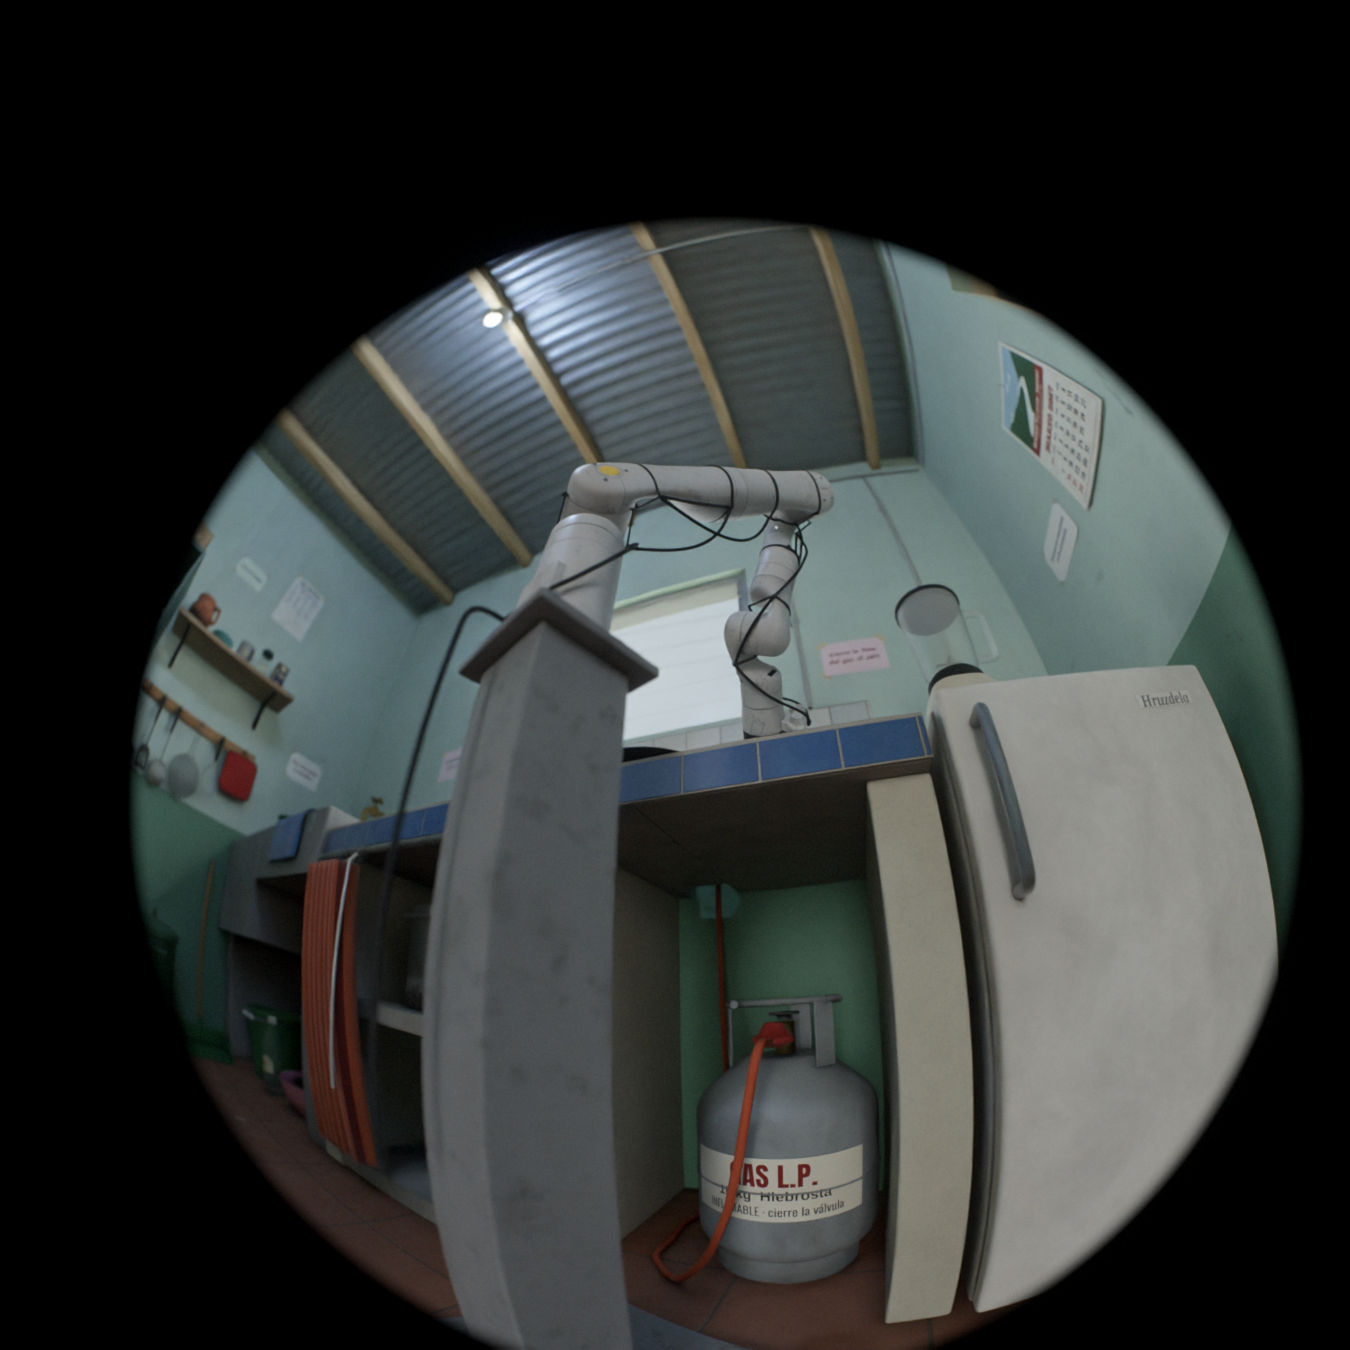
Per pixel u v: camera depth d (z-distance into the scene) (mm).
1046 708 481
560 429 1575
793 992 1035
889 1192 537
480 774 310
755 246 767
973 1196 381
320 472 1290
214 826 1118
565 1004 267
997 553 1239
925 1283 306
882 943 636
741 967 1095
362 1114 584
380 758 1975
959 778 492
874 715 1252
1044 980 376
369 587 2037
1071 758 449
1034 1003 371
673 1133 914
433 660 2152
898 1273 327
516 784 284
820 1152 527
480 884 259
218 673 1127
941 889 517
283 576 1427
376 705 2131
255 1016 920
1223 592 336
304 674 1644
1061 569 873
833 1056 655
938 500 1536
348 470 1424
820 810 691
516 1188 189
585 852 318
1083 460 568
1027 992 378
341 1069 597
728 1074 687
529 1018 243
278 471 1169
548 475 1805
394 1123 784
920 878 530
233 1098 560
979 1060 447
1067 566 838
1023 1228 261
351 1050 630
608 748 365
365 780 1957
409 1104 855
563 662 346
